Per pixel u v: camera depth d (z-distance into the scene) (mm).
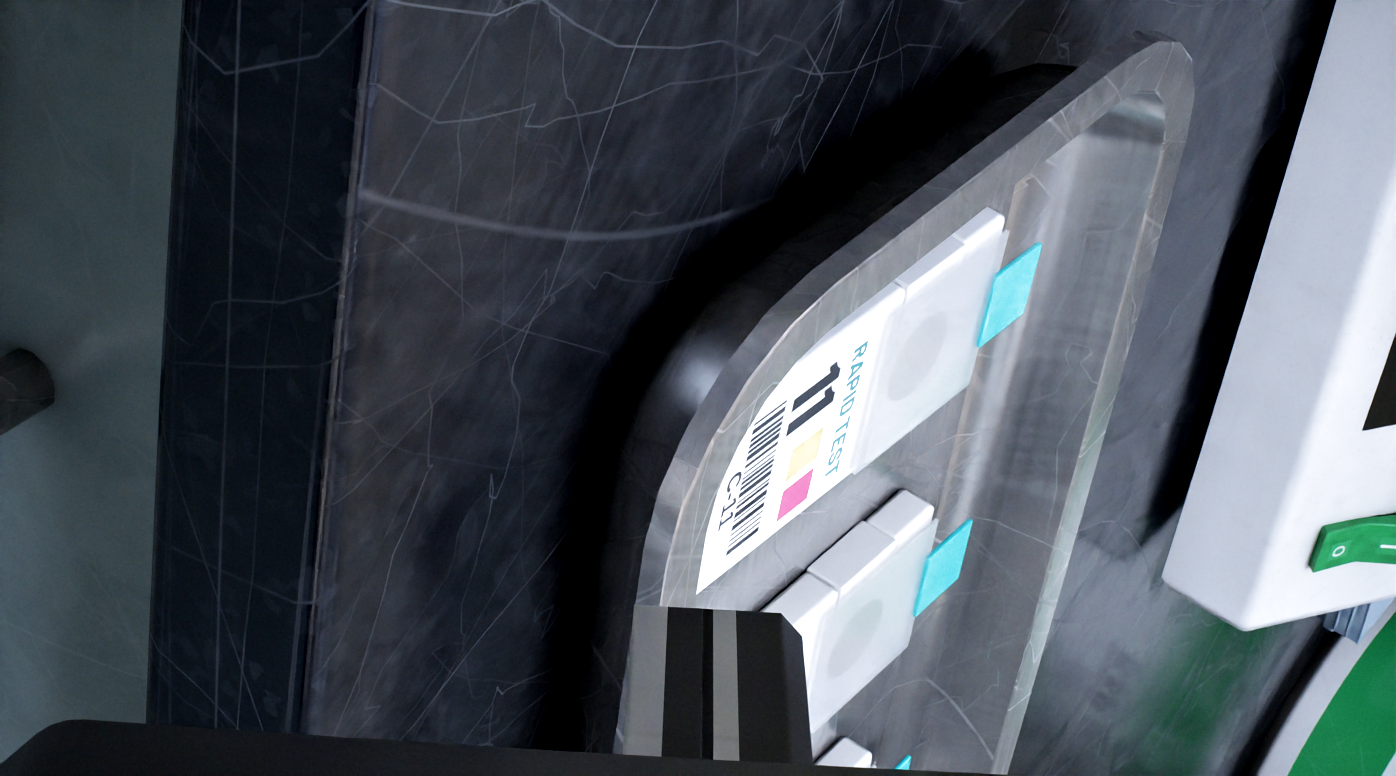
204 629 384
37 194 420
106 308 422
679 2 363
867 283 394
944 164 422
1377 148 571
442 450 371
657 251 392
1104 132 466
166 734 209
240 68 330
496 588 403
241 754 207
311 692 377
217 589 378
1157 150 464
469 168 343
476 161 343
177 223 349
